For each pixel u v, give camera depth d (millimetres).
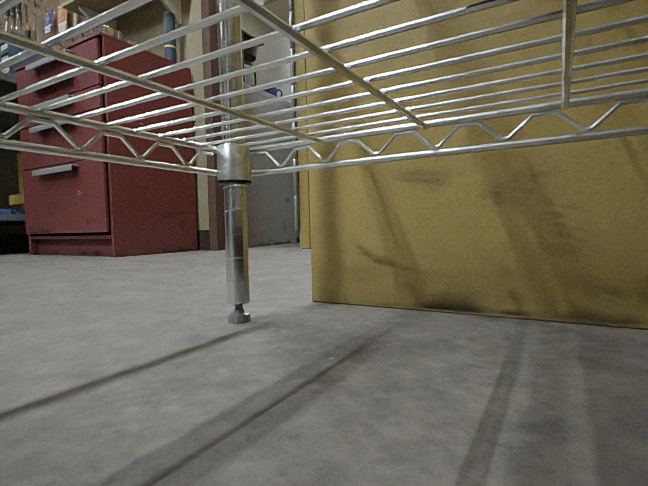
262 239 2346
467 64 443
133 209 1691
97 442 199
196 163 1994
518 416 216
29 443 200
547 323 411
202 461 181
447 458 179
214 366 306
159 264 1234
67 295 668
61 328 439
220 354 335
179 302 579
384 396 245
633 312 381
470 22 439
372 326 415
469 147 334
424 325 414
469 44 441
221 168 430
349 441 195
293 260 1264
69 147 1704
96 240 1730
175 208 1875
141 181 1723
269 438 199
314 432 204
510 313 435
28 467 180
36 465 181
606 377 266
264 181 2359
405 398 242
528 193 420
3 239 3045
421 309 484
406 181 484
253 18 5225
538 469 169
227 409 232
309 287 693
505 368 287
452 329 396
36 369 309
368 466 174
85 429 213
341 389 257
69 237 1775
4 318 498
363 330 400
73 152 311
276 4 5075
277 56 2772
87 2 2057
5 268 1222
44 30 2481
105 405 242
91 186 1640
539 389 250
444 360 307
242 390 259
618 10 375
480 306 450
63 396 256
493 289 442
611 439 191
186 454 187
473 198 447
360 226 518
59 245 1879
